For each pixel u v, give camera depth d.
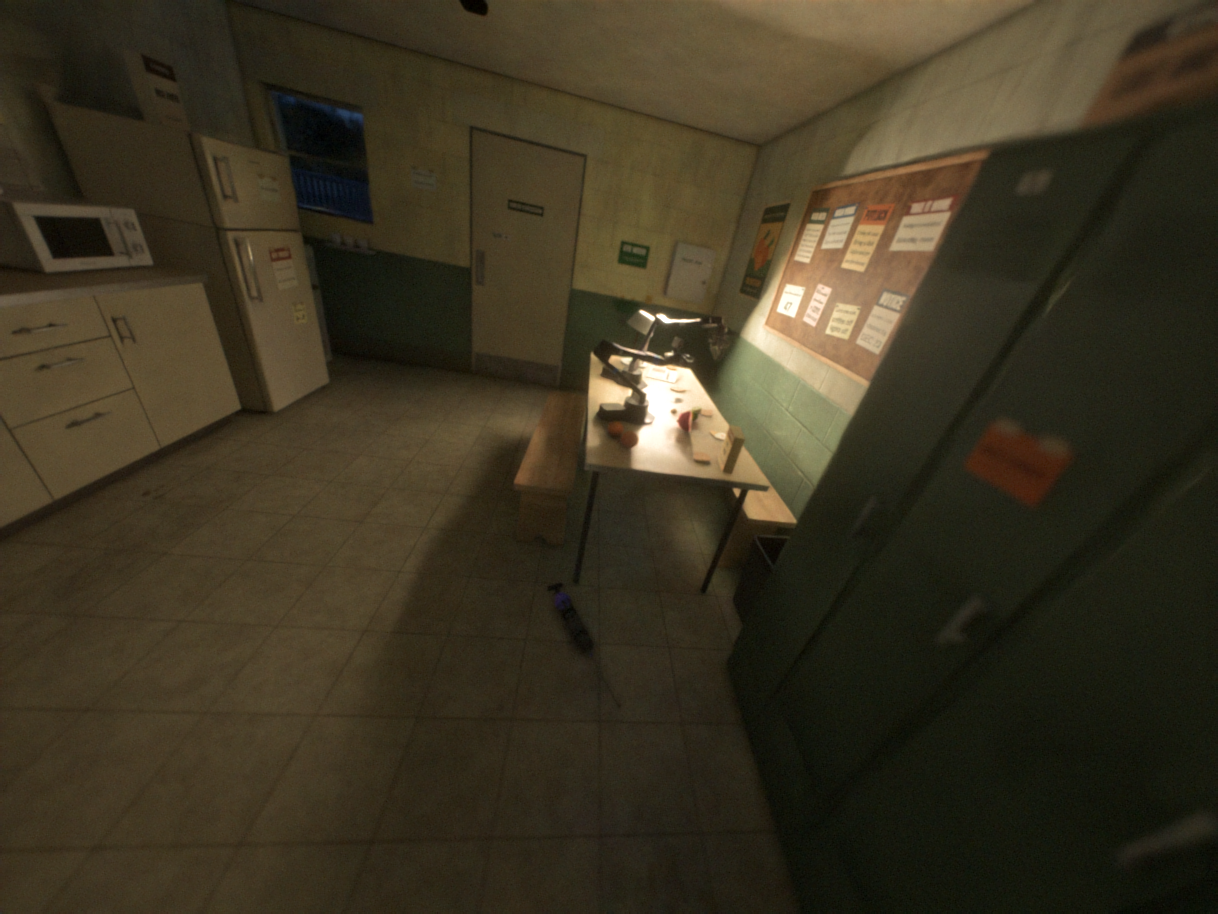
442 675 1.423
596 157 3.198
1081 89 1.060
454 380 3.787
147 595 1.468
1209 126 0.522
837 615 1.067
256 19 2.681
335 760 1.159
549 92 2.978
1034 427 0.673
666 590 1.982
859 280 1.813
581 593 1.863
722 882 1.091
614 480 2.783
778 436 2.356
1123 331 0.578
